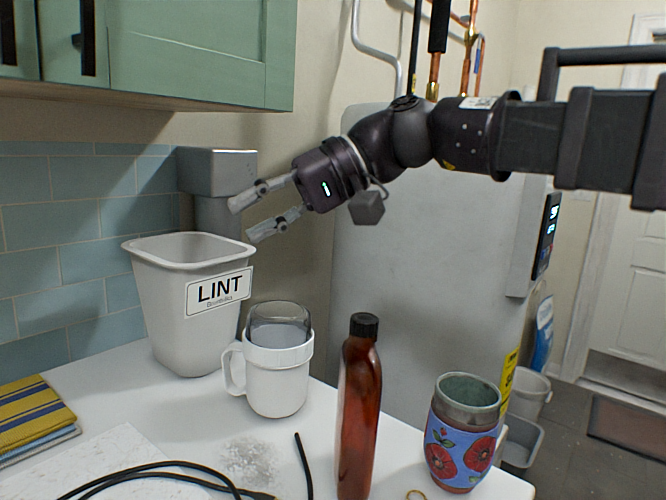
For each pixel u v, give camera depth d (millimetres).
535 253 925
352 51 1264
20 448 482
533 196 880
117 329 842
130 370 691
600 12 2183
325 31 1152
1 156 630
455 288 905
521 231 901
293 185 1177
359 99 1343
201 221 863
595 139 306
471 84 2060
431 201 868
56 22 383
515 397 2029
